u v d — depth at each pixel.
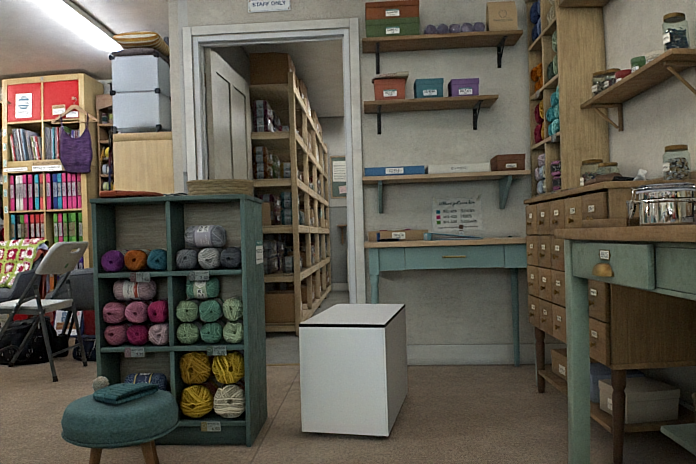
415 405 2.721
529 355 3.498
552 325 2.515
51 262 3.426
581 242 1.665
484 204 3.514
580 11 2.906
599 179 2.149
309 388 2.328
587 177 2.752
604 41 2.900
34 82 5.123
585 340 1.798
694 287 1.100
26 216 5.138
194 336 2.266
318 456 2.128
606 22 2.866
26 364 3.883
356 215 3.550
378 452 2.150
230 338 2.260
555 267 2.446
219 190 2.379
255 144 5.243
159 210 2.431
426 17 3.526
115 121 3.729
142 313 2.273
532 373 3.271
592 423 2.390
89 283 4.113
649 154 2.480
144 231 2.435
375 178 3.281
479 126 3.512
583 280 1.796
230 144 4.132
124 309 2.297
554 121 3.059
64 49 4.560
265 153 4.799
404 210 3.545
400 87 3.353
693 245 1.101
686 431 1.708
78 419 1.775
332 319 2.424
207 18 3.611
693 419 1.993
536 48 3.407
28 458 2.145
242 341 2.318
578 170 2.915
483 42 3.417
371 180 3.301
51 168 5.116
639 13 2.490
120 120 3.727
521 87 3.494
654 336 1.917
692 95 2.098
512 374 3.261
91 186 5.190
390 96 3.357
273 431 2.415
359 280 3.553
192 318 2.262
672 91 2.250
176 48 3.625
